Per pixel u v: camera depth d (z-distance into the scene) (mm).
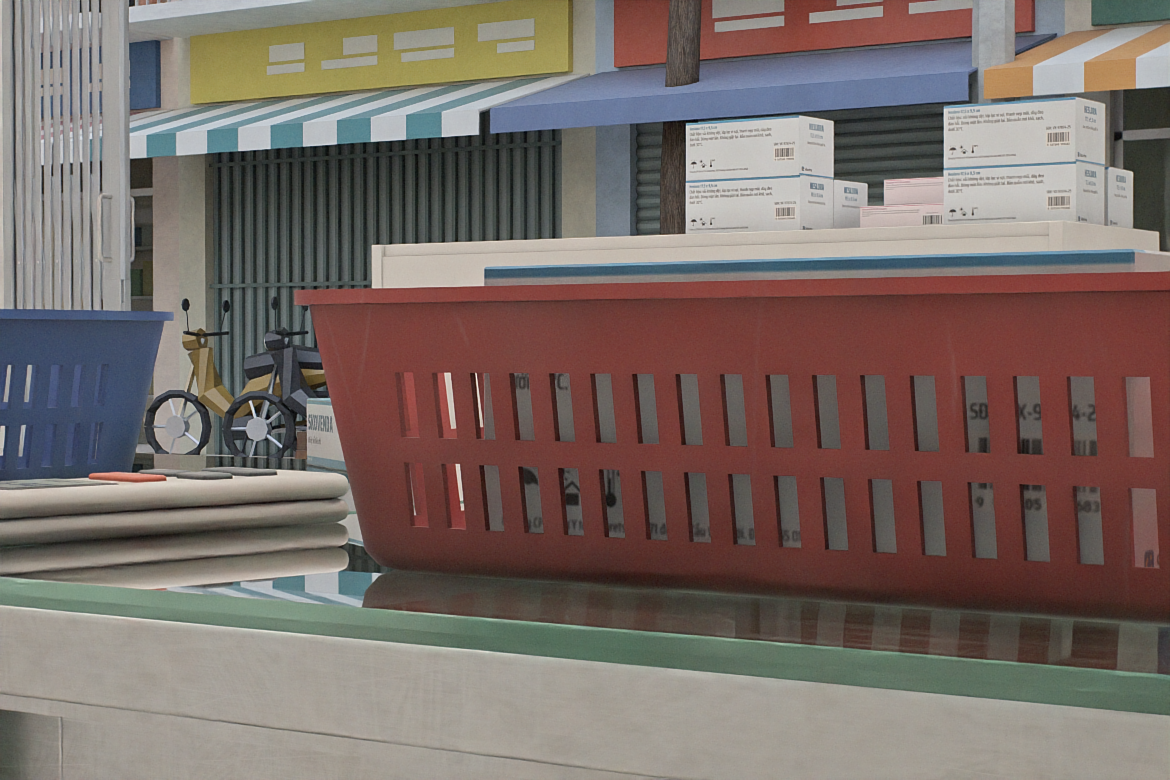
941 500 533
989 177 2910
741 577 560
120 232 5604
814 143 3094
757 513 554
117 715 616
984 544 527
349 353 620
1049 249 2742
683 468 564
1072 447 505
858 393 532
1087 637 487
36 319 918
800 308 537
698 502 571
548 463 588
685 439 565
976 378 527
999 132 2901
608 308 568
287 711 559
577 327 575
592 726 506
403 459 616
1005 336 508
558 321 578
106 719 618
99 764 651
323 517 803
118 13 5592
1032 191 2876
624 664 503
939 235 2834
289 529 781
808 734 475
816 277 551
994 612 527
